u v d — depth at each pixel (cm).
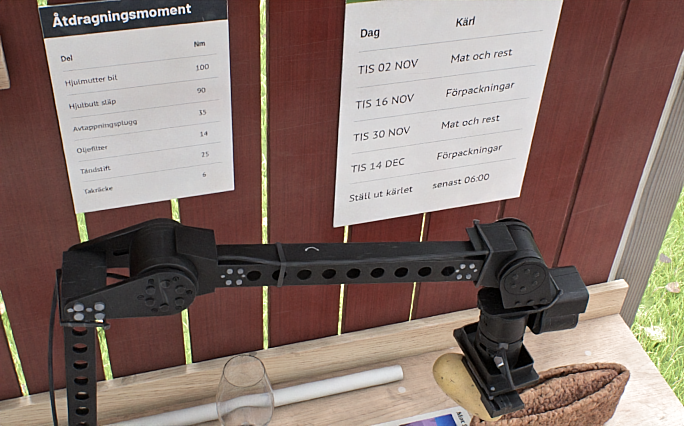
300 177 130.3
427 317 158.1
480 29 122.5
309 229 137.2
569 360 161.5
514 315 110.0
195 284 95.7
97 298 93.2
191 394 150.0
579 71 132.7
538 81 131.2
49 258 126.5
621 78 136.0
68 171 118.0
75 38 106.6
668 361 265.3
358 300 150.6
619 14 130.0
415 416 151.0
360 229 140.3
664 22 131.4
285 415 150.0
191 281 94.1
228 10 110.4
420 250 103.4
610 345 164.6
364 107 125.2
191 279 94.4
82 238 289.8
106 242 98.4
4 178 116.3
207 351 147.9
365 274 101.7
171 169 122.5
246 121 121.5
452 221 145.0
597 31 128.9
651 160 153.4
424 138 131.8
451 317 158.3
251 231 134.1
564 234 155.4
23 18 103.7
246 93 118.7
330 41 117.3
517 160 140.1
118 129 116.1
